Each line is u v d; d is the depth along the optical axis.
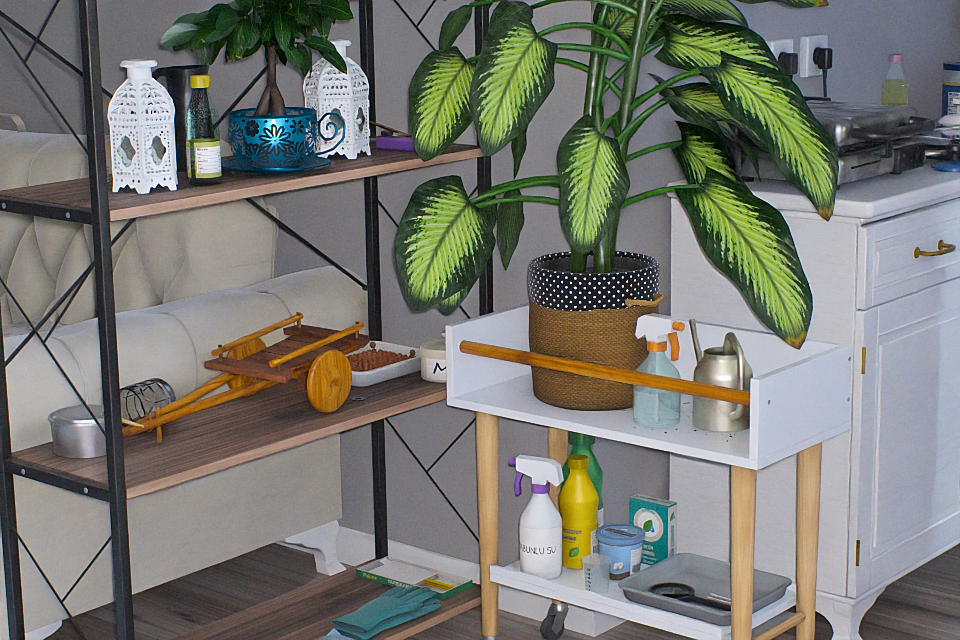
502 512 3.716
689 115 3.394
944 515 3.762
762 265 3.096
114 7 4.208
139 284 3.959
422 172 3.692
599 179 3.037
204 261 3.825
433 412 3.790
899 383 3.524
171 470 2.987
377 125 3.534
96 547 3.457
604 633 3.614
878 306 3.419
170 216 3.861
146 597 3.842
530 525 3.301
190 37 3.097
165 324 3.411
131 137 2.948
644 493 3.693
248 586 3.894
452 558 3.824
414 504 3.872
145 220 3.911
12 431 3.147
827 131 3.415
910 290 3.503
